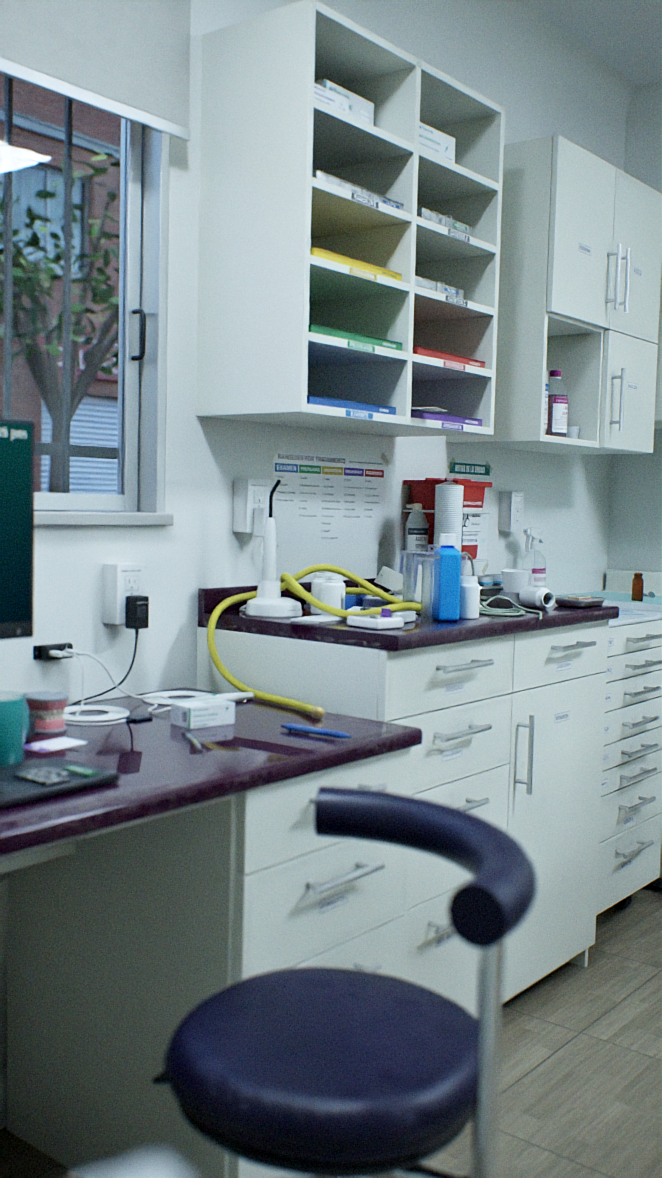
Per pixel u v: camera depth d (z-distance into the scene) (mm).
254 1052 1170
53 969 1902
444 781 2187
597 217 2956
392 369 2391
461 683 2212
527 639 2409
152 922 1739
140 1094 1774
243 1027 1224
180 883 1696
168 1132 1736
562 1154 1976
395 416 2343
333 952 1803
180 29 2125
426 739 2128
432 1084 1124
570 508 3592
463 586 2307
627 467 3767
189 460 2279
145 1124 1769
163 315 2200
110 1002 1811
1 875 1796
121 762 1622
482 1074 1068
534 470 3393
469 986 2314
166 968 1723
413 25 2772
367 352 2260
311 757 1697
